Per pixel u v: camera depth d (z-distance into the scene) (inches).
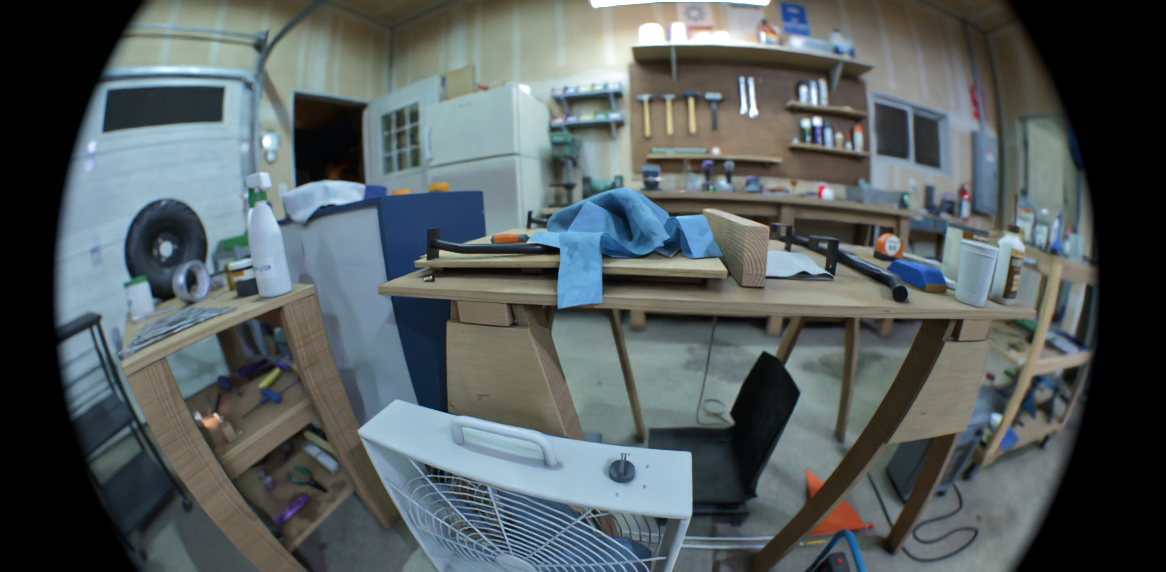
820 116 71.64
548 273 21.71
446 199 33.85
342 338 32.67
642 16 77.25
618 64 84.42
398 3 80.51
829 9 58.33
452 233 35.47
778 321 72.22
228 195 52.36
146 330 10.79
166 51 21.22
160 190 32.41
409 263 28.96
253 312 16.69
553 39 86.29
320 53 70.25
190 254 23.53
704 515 29.96
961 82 46.14
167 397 9.18
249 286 19.99
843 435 35.39
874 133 68.43
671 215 94.56
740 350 68.33
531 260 20.04
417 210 29.47
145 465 16.16
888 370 50.03
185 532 14.24
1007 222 49.76
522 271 22.08
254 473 23.02
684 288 17.13
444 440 17.19
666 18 75.66
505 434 15.53
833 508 16.95
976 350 10.59
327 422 22.90
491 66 93.87
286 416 19.84
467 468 15.13
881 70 59.41
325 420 22.71
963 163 56.14
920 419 13.00
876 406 40.96
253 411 18.90
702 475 34.90
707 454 38.16
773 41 63.76
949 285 13.83
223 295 20.97
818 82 68.33
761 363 34.72
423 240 30.74
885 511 22.17
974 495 16.08
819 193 69.37
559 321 91.53
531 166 81.33
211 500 10.36
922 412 12.86
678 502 12.58
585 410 52.27
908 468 22.94
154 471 16.55
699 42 67.56
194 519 16.99
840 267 20.78
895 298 12.86
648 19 77.16
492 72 94.49
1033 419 14.29
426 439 17.15
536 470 15.17
